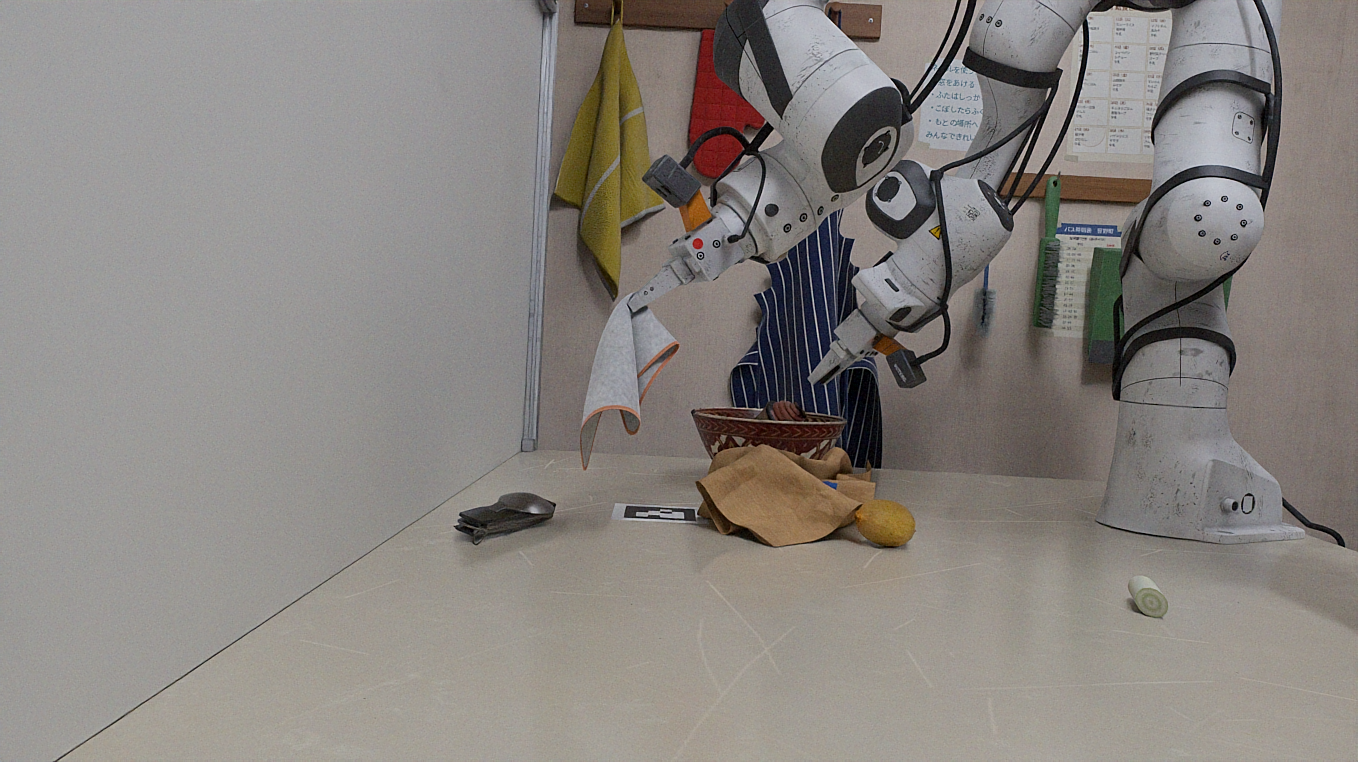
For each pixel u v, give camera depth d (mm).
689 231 987
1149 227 1140
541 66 1581
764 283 1987
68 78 426
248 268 605
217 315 569
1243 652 711
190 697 525
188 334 538
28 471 415
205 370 559
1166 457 1159
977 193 1210
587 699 553
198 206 541
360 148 787
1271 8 1133
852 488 1050
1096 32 1958
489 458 1353
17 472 408
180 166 521
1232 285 1980
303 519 713
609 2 1949
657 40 1965
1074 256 1979
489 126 1240
